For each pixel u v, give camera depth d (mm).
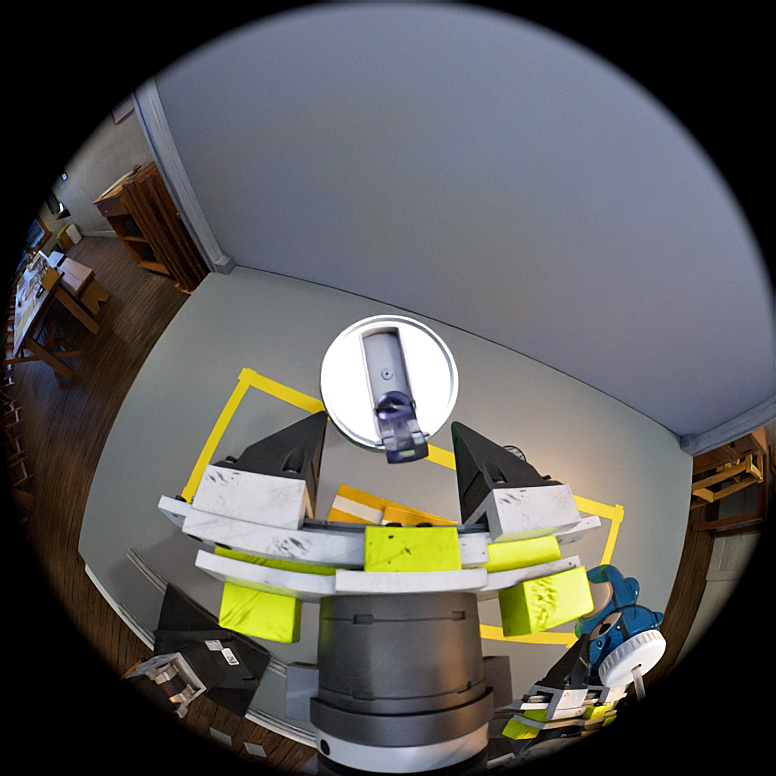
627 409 494
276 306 570
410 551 74
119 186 891
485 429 475
